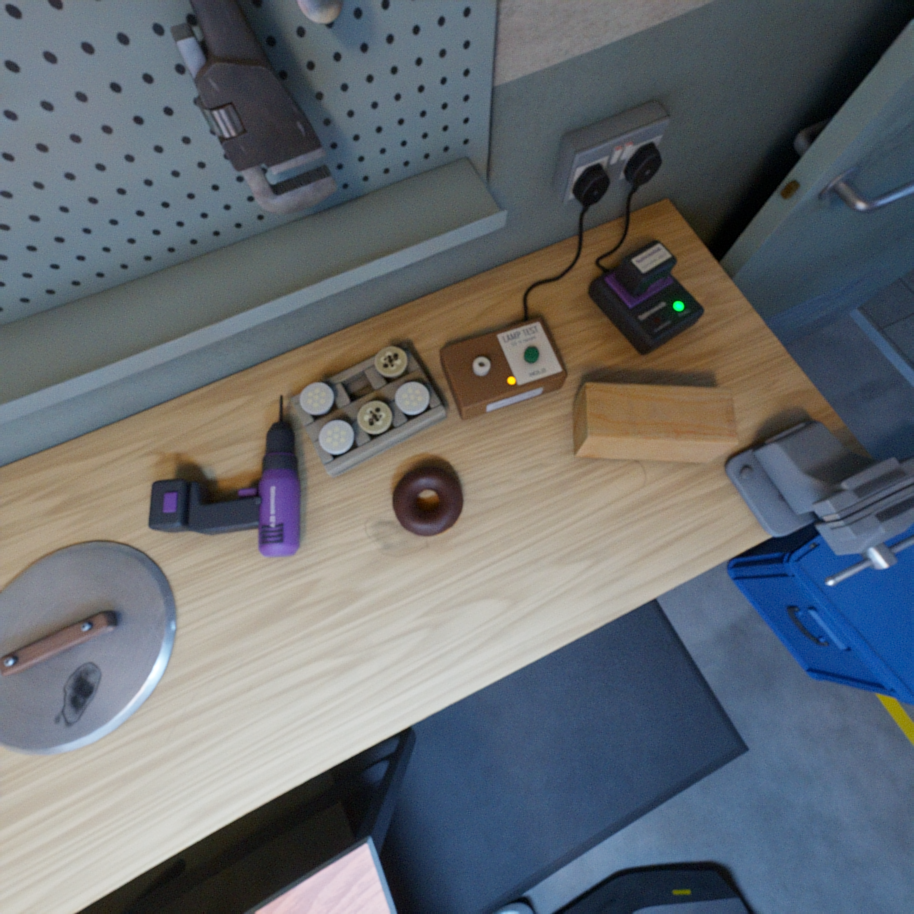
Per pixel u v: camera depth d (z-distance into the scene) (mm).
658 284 747
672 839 1316
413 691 639
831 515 590
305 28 391
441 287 834
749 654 1454
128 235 477
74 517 716
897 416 1684
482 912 1267
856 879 1294
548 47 527
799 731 1392
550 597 674
